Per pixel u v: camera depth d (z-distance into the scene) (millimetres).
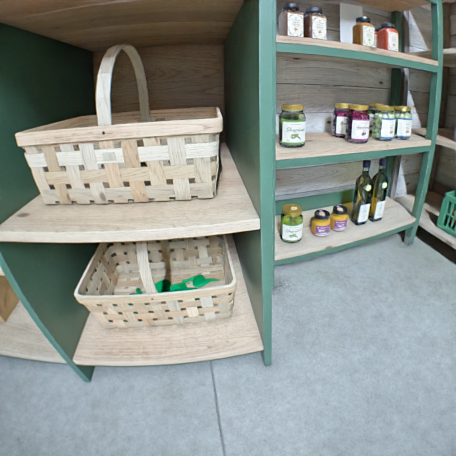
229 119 691
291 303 701
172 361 393
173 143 364
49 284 345
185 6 389
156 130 347
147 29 513
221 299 490
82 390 319
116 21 412
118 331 436
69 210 335
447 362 404
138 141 578
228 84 671
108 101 325
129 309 427
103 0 295
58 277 384
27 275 288
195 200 413
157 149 361
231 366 473
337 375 439
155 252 673
